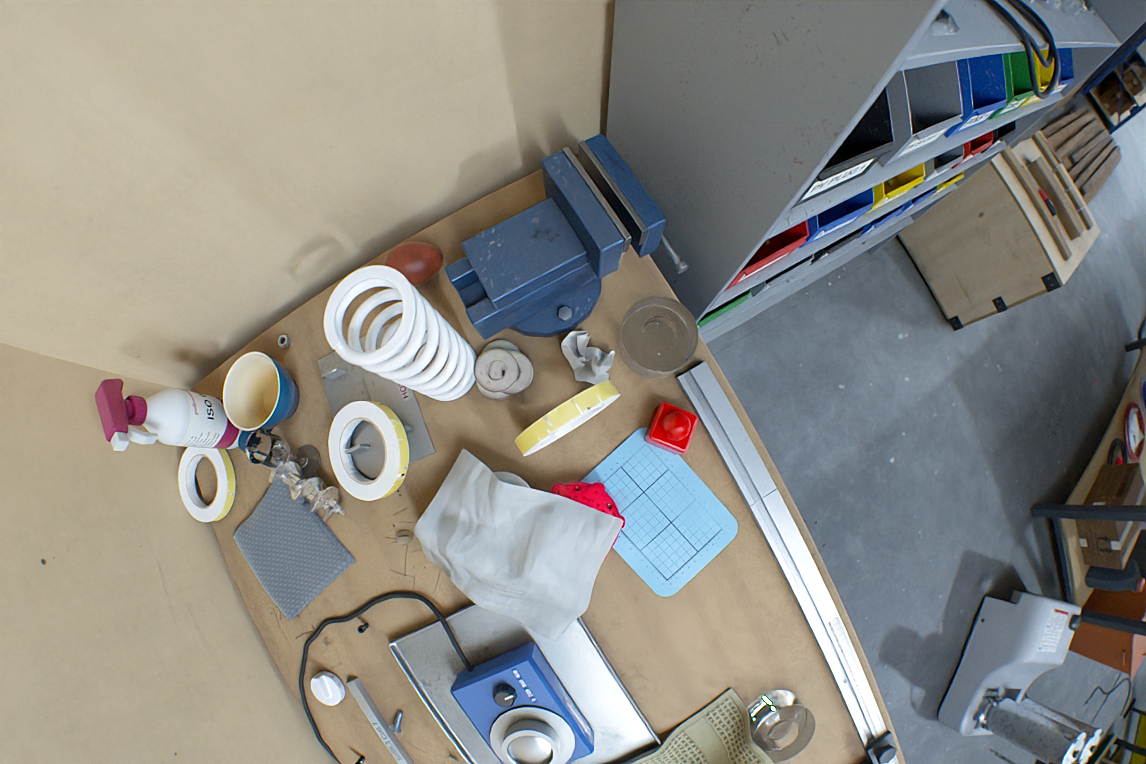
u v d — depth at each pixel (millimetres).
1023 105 467
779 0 217
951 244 1246
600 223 410
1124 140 1783
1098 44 225
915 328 1472
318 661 489
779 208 366
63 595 237
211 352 589
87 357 388
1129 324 1468
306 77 318
